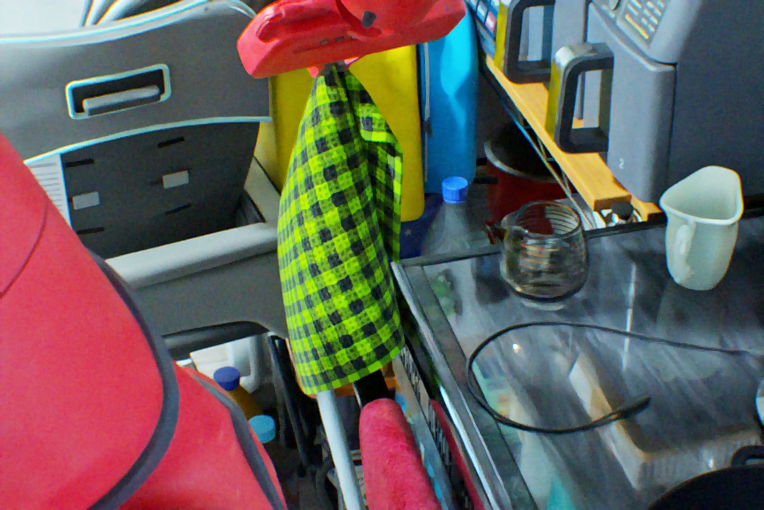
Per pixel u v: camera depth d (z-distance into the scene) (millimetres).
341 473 1861
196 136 1591
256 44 1058
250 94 1595
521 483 1089
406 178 1813
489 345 1253
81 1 2828
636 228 1413
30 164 1516
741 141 1368
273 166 1843
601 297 1312
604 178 1499
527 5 1520
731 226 1262
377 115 1186
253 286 1713
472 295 1323
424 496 1163
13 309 385
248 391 2420
